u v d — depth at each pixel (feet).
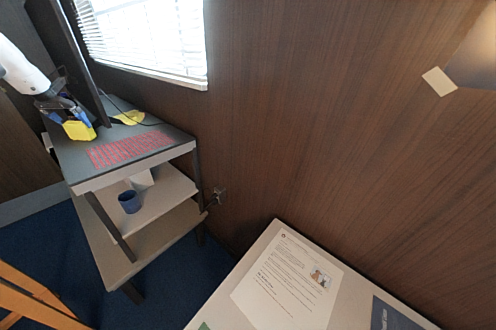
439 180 1.041
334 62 1.154
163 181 3.350
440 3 0.792
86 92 2.352
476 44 0.771
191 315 3.084
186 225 3.307
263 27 1.376
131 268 2.625
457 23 0.783
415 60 0.912
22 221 4.546
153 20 3.040
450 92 0.877
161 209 2.766
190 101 2.521
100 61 4.451
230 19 1.544
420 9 0.835
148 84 3.249
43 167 4.499
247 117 1.889
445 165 0.997
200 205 3.455
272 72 1.480
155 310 3.122
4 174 4.018
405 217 1.246
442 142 0.968
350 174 1.386
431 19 0.826
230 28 1.581
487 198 0.939
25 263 3.690
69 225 4.506
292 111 1.502
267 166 1.990
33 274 3.522
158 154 2.244
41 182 4.582
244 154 2.182
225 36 1.653
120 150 2.190
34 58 5.374
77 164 1.900
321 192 1.640
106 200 2.877
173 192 3.106
